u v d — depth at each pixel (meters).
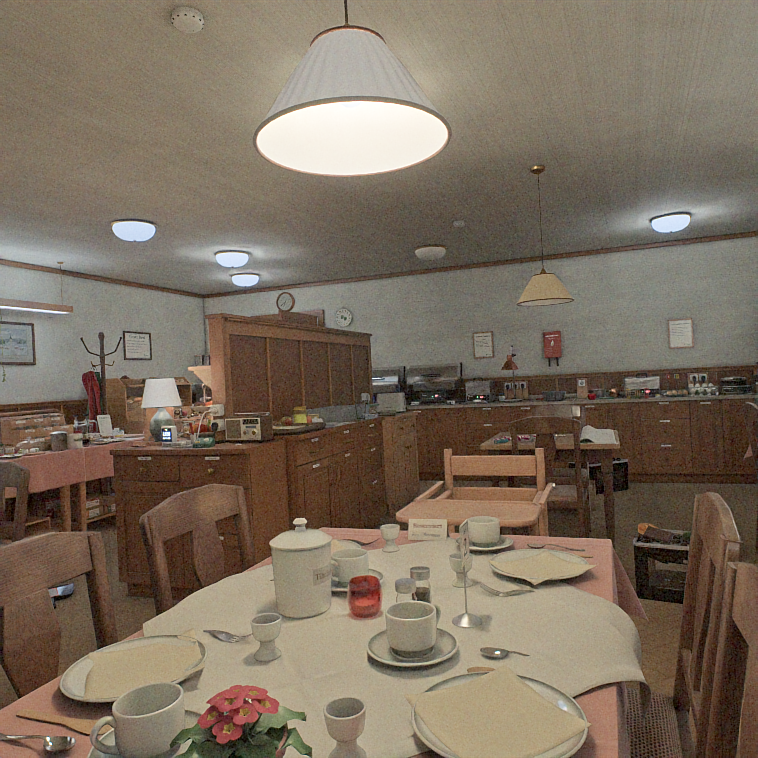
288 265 6.825
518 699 0.789
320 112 1.221
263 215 4.750
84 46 2.309
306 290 8.128
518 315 7.161
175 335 8.097
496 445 3.683
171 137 3.186
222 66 2.505
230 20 2.193
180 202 4.308
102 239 5.236
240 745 0.596
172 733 0.703
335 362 5.276
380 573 1.309
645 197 4.801
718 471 5.846
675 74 2.779
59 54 2.355
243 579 1.322
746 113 3.261
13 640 1.043
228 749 0.592
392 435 5.261
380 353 7.770
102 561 1.243
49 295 6.281
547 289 3.822
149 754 0.687
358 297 7.867
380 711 0.798
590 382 6.884
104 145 3.245
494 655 0.935
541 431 3.404
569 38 2.429
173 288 7.984
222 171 3.730
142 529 1.390
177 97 2.752
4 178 3.657
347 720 0.677
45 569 1.127
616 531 4.384
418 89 1.039
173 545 3.359
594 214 5.252
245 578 1.328
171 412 4.014
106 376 6.942
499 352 7.243
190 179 3.843
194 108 2.869
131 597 3.516
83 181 3.779
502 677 0.832
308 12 2.169
